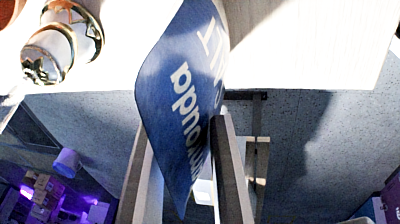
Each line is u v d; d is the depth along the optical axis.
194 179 0.121
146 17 0.186
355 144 1.710
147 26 0.193
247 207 0.065
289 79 0.208
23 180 3.884
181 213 0.118
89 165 2.921
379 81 1.231
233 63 0.207
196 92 0.084
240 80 0.220
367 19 0.148
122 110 1.892
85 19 0.187
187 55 0.075
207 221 3.800
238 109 1.651
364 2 0.140
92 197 4.117
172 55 0.068
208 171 1.010
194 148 0.101
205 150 0.115
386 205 1.854
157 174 0.091
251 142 1.139
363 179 2.100
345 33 0.162
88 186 3.639
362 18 0.149
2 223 5.280
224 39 0.110
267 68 0.204
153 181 0.082
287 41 0.180
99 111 1.963
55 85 0.187
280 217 3.181
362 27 0.154
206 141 0.112
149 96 0.060
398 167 1.833
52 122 2.285
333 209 2.769
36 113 2.224
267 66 0.202
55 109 2.084
